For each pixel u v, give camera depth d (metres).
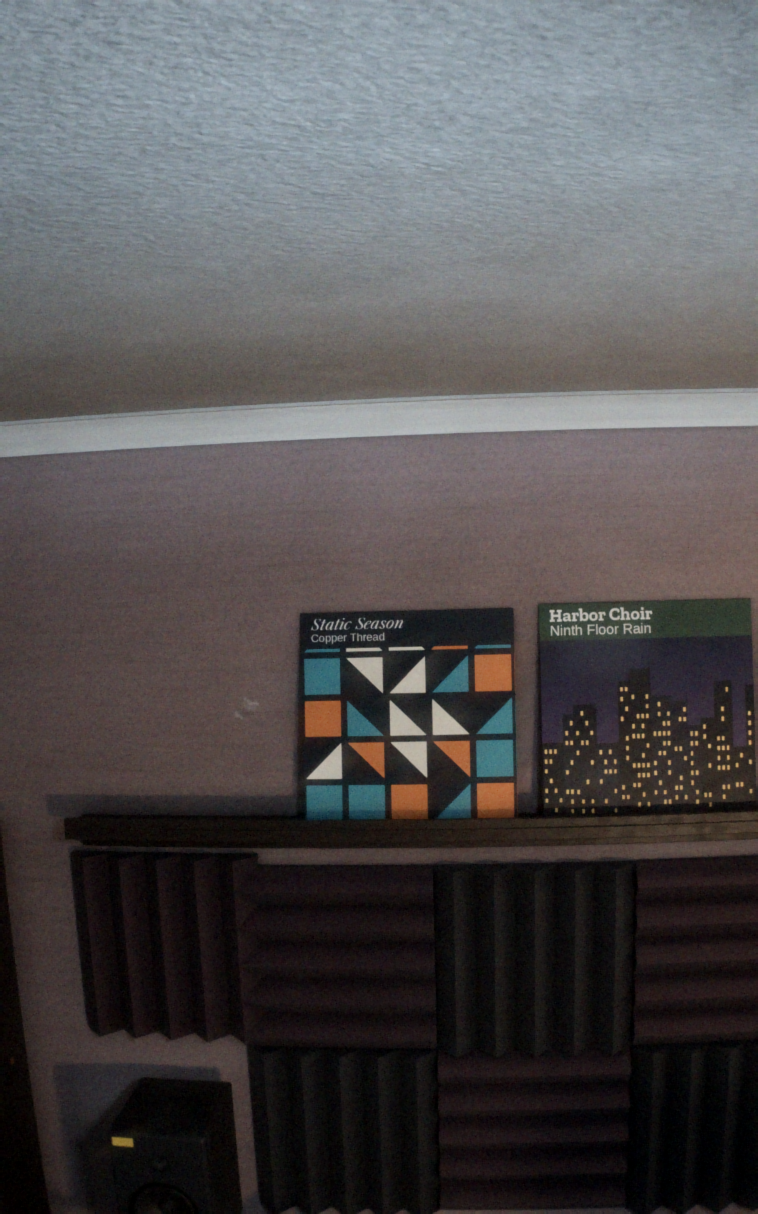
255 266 0.732
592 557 1.672
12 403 1.454
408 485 1.689
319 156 0.503
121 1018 1.792
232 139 0.472
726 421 1.628
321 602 1.717
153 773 1.765
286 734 1.739
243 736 1.746
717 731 1.640
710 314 0.958
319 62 0.389
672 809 1.638
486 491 1.679
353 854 1.745
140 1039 1.808
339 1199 1.767
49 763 1.782
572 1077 1.705
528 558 1.681
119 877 1.740
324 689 1.704
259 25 0.354
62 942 1.806
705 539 1.653
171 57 0.376
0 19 0.330
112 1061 1.817
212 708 1.747
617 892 1.666
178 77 0.396
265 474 1.709
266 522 1.715
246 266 0.731
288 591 1.720
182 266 0.719
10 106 0.409
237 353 1.127
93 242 0.639
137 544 1.737
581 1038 1.701
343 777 1.691
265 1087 1.745
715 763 1.637
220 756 1.752
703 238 0.675
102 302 0.822
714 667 1.647
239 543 1.721
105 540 1.742
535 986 1.688
